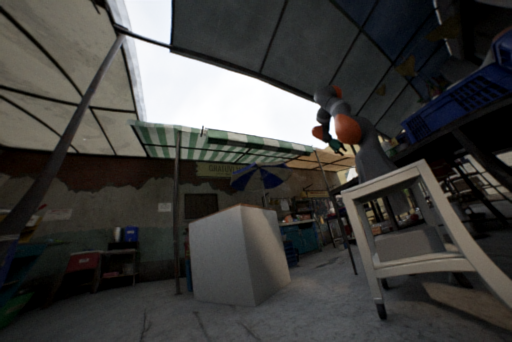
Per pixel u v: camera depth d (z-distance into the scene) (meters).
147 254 2.973
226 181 4.589
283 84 2.203
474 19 1.891
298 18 1.624
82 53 1.585
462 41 2.096
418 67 2.491
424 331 0.432
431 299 0.566
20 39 1.516
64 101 1.999
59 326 1.098
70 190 2.695
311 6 1.558
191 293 1.620
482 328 0.427
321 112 1.243
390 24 1.861
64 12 1.368
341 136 0.889
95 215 2.756
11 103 1.980
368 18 1.764
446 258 0.461
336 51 2.005
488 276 0.398
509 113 0.686
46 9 1.356
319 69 2.155
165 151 3.546
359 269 1.341
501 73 0.601
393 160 0.965
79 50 1.562
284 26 1.679
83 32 1.465
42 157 2.703
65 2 1.334
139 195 3.366
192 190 4.028
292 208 5.247
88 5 1.357
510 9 2.228
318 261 2.370
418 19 1.922
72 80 1.829
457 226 0.446
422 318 0.481
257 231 1.365
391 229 1.057
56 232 2.382
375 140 0.807
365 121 0.843
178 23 1.402
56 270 2.222
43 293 2.106
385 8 1.731
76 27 1.435
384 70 2.403
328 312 0.720
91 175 2.985
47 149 2.748
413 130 0.882
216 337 0.650
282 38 1.776
